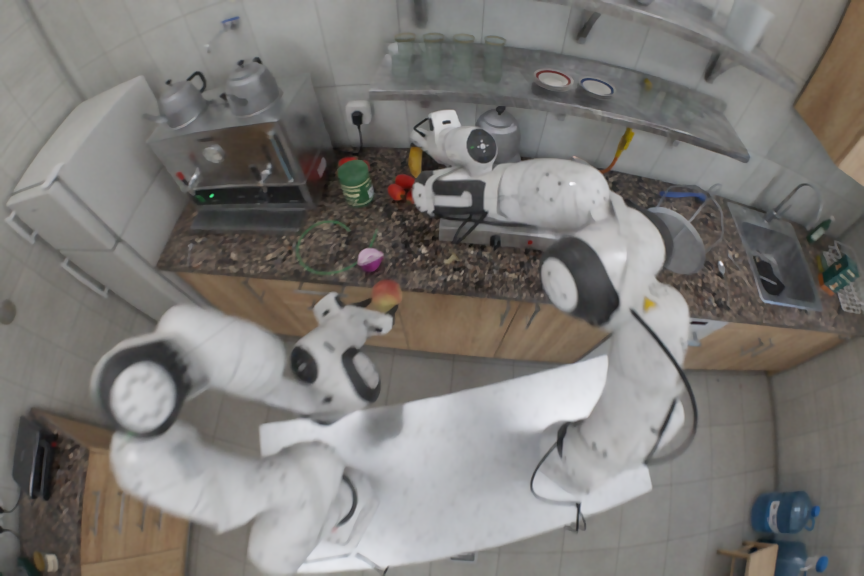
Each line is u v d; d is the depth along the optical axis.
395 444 0.844
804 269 1.002
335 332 0.620
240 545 1.401
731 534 1.244
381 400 1.756
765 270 1.095
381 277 1.028
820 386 1.149
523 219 0.515
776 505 1.095
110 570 0.749
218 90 0.925
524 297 0.983
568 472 0.502
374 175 1.219
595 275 0.361
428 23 0.814
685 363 1.501
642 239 0.381
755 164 0.950
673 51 0.709
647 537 1.340
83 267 1.108
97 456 0.858
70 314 1.100
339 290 1.182
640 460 0.477
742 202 1.150
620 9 0.501
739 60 0.483
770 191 1.031
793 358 1.301
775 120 0.742
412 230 1.100
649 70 0.798
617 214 0.393
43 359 0.927
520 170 0.486
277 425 0.868
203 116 0.854
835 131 0.478
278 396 0.561
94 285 1.250
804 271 1.002
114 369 0.251
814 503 0.930
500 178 0.510
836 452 0.893
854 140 0.406
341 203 1.165
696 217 1.110
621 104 0.779
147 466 0.290
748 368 1.511
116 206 0.913
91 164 0.756
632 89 0.825
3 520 0.487
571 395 0.878
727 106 0.795
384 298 0.874
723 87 0.740
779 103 0.676
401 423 0.867
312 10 0.777
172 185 1.195
